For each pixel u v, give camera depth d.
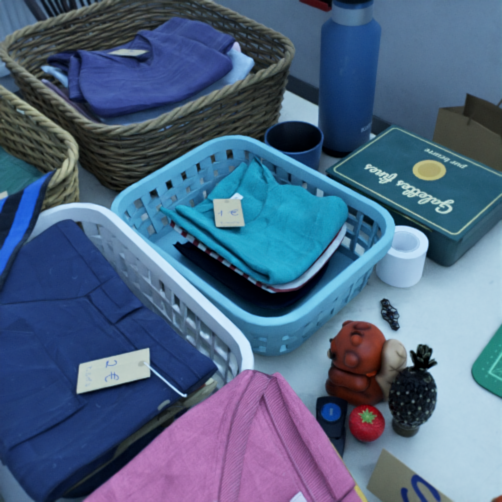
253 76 0.865
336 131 0.911
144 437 0.590
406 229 0.747
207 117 0.854
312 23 2.239
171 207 0.817
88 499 0.431
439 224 0.745
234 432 0.478
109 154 0.825
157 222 0.811
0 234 0.672
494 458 0.586
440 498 0.515
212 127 0.869
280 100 0.954
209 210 0.774
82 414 0.501
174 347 0.538
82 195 0.903
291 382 0.656
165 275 0.633
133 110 0.879
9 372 0.542
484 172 0.814
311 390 0.648
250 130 0.931
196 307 0.604
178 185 0.813
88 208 0.710
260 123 0.944
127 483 0.439
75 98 0.895
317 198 0.756
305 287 0.731
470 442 0.598
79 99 0.891
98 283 0.627
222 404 0.483
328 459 0.491
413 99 2.061
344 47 0.818
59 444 0.482
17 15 2.374
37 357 0.554
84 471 0.474
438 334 0.694
